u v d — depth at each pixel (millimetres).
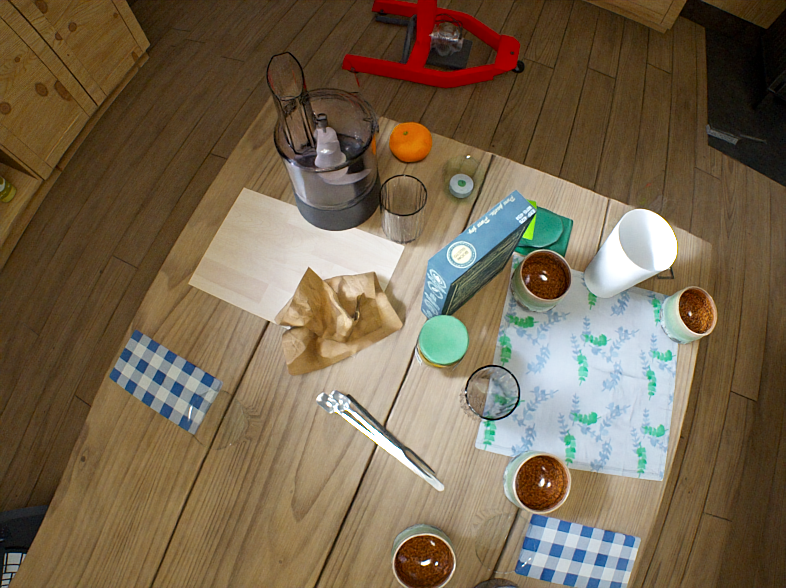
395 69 1670
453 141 738
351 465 567
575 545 520
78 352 1358
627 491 549
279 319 575
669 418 582
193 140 1649
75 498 535
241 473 560
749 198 1582
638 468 559
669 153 1643
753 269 1471
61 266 1468
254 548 526
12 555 1043
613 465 562
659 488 548
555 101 1717
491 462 568
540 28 1878
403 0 1933
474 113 1685
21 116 1273
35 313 1403
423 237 677
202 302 642
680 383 600
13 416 1270
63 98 1418
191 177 1589
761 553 1121
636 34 1901
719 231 1529
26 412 1277
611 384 601
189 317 634
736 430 1268
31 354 1349
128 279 1451
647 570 1131
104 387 595
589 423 583
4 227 1395
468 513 545
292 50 1813
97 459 558
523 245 656
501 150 1626
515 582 512
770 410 1285
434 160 725
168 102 1725
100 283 1445
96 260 1475
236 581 509
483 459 569
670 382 599
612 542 519
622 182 1588
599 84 1761
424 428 583
